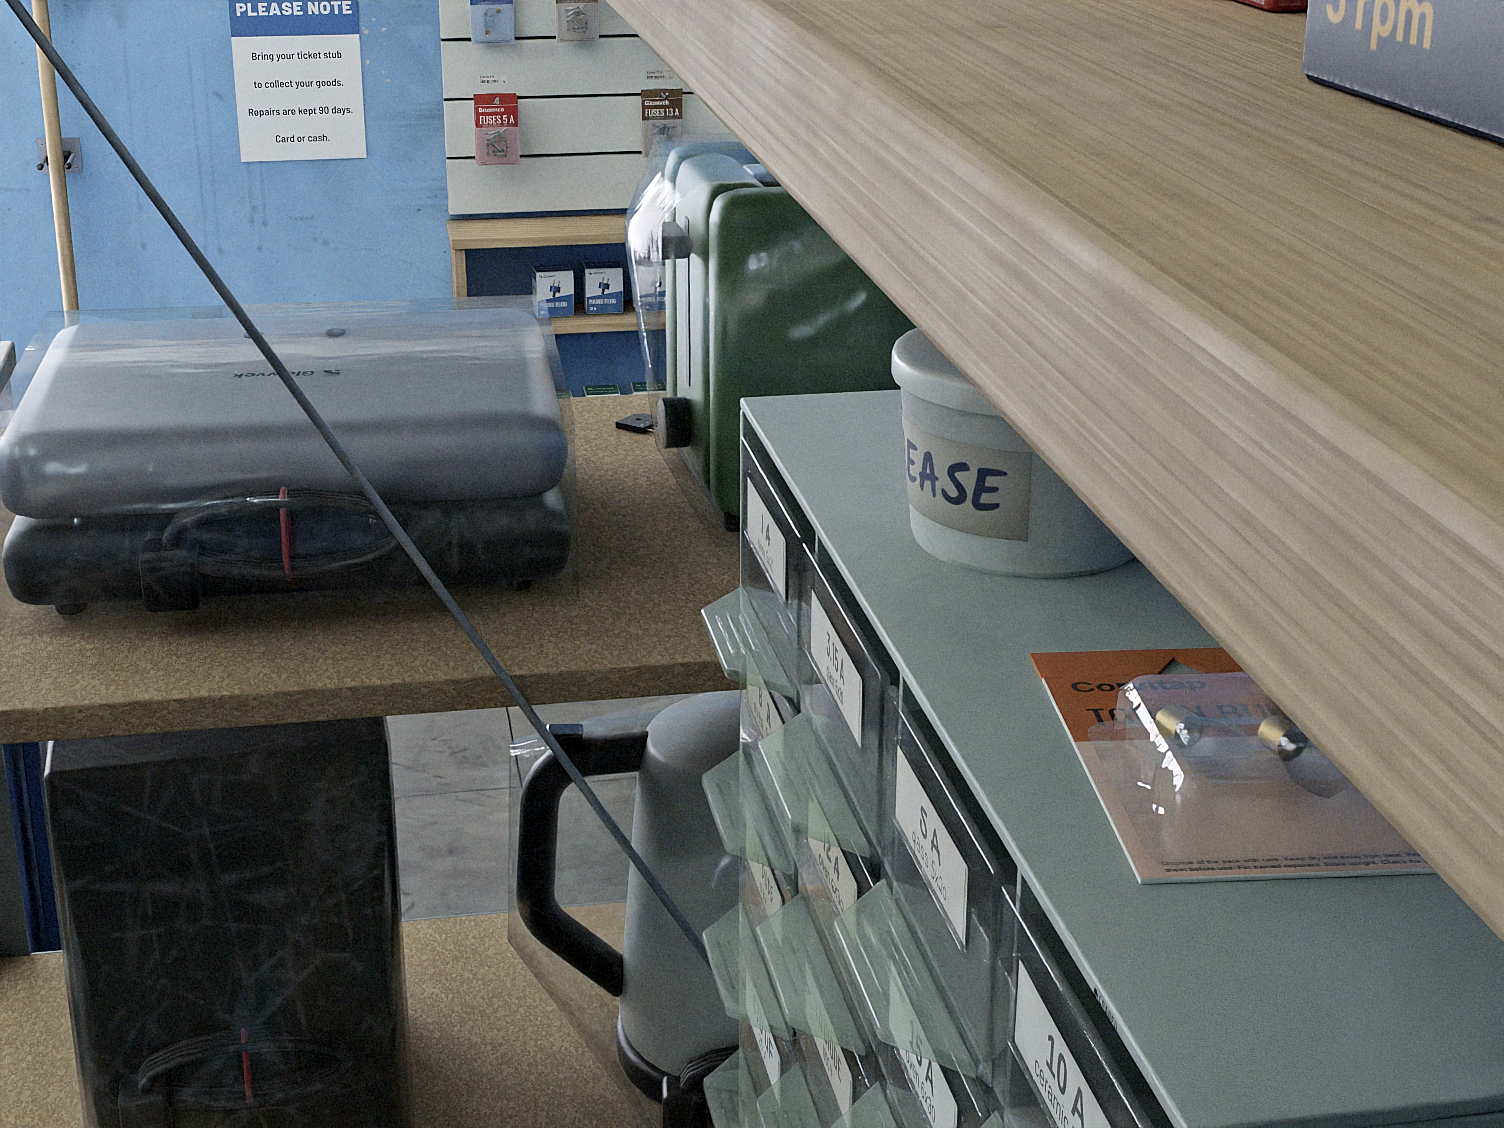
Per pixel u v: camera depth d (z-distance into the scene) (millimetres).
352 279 3873
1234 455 132
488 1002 1319
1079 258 158
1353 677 118
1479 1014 426
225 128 3741
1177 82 218
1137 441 148
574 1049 1273
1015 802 507
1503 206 166
